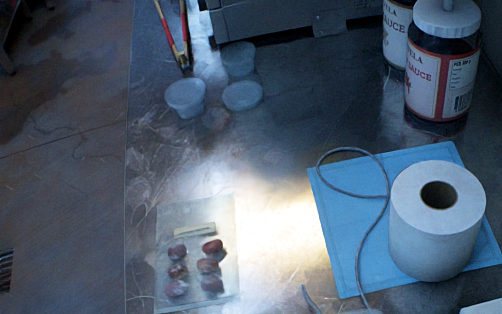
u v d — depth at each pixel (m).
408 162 0.722
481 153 0.726
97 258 1.725
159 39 0.897
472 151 0.728
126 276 0.664
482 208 0.559
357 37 0.860
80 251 1.744
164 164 0.747
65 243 1.764
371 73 0.813
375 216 0.683
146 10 0.951
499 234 0.663
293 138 0.754
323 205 0.695
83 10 2.487
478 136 0.741
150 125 0.788
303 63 0.833
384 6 0.726
